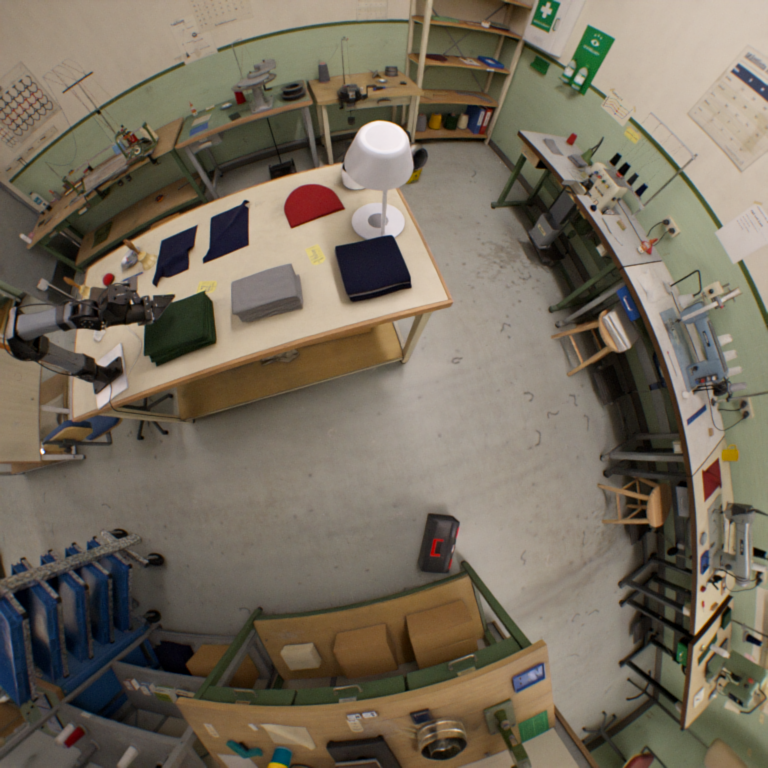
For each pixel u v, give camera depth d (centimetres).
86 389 70.6
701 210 70.6
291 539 138.8
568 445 153.8
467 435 155.6
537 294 180.4
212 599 124.4
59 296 162.7
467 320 173.5
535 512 143.3
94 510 132.4
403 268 75.5
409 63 148.3
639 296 97.8
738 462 70.8
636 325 134.9
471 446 154.0
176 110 129.6
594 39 66.2
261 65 102.2
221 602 124.4
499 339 170.8
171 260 79.8
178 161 144.2
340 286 80.4
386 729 43.5
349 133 216.2
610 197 105.3
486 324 173.2
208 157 188.1
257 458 150.2
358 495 146.6
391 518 143.5
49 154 89.8
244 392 142.9
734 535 64.9
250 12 80.3
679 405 84.4
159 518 136.6
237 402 141.4
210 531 137.3
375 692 55.1
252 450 151.3
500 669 50.6
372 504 145.4
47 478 133.4
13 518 115.2
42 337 40.3
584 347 171.0
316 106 173.2
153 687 59.8
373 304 79.0
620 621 114.2
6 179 75.4
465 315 174.4
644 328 138.8
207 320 72.5
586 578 128.7
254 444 152.2
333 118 195.5
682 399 85.1
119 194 170.2
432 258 83.6
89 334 76.1
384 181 59.9
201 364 73.9
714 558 60.7
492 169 215.6
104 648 69.5
